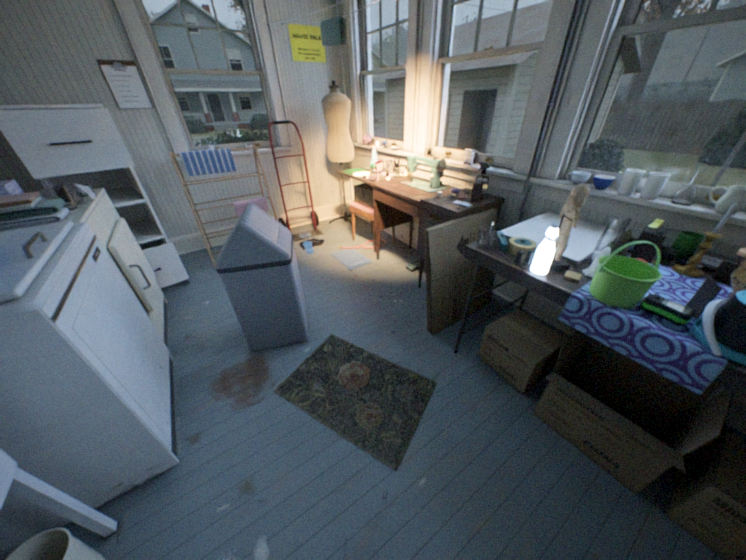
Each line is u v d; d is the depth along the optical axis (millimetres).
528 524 1010
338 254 2820
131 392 990
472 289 1398
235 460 1207
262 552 958
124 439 988
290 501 1080
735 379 699
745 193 1040
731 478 888
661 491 1087
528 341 1433
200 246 2967
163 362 1431
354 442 1260
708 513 913
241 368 1626
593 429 1127
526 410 1377
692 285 998
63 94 2025
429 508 1054
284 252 1431
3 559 957
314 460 1202
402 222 2691
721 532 903
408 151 2536
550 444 1241
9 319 682
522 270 1108
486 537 982
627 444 1035
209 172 2456
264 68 2624
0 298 680
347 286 2330
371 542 976
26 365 740
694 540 967
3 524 886
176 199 2682
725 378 714
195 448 1253
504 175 1792
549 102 1501
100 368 863
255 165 2936
